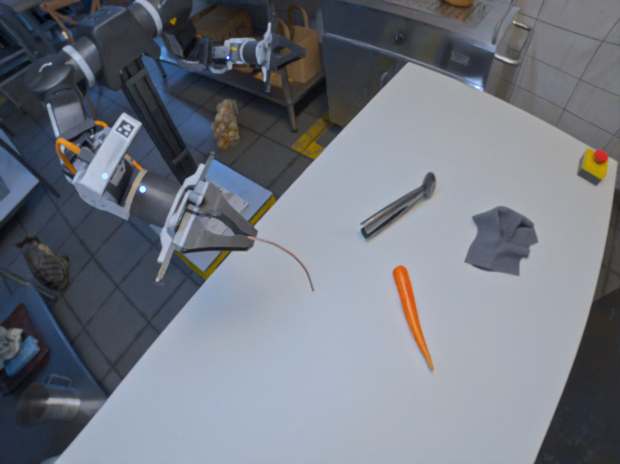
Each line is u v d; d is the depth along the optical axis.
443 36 1.065
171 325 0.656
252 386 0.583
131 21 0.564
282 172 1.867
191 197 0.380
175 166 0.918
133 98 0.703
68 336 1.465
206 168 0.417
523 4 1.184
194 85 2.414
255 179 1.860
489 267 0.637
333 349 0.607
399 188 0.776
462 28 1.036
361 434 0.522
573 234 0.666
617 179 1.454
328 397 0.562
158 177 0.368
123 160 0.337
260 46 0.684
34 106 2.750
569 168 0.762
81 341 1.448
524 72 1.442
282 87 1.887
